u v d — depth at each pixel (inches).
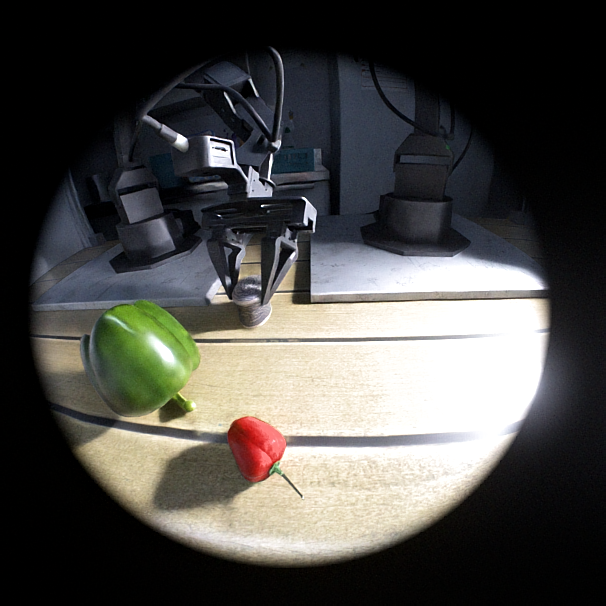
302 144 54.82
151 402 6.16
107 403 6.19
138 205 17.18
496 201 57.46
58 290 15.99
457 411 6.67
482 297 11.27
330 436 6.59
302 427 6.90
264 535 4.63
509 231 19.99
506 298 11.16
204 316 12.26
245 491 5.52
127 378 5.82
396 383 7.85
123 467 6.00
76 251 27.32
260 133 9.63
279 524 4.83
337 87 34.87
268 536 4.61
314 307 12.07
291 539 4.53
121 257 19.30
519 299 10.96
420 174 14.61
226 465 6.10
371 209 44.70
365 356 9.02
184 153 6.99
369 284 12.30
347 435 6.56
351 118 35.83
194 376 8.91
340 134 37.75
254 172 9.52
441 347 8.96
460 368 8.00
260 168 10.24
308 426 6.91
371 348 9.34
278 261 9.69
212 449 6.51
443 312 10.77
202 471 5.98
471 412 6.55
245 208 10.42
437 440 6.05
